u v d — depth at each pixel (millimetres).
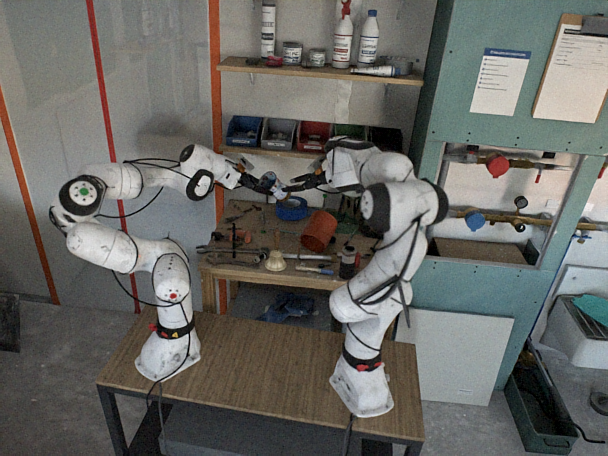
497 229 2012
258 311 2051
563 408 1791
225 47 1728
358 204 1865
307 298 2103
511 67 1407
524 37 1360
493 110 1481
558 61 1379
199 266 1598
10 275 2456
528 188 1897
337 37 1586
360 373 1325
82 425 1886
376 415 1312
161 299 1240
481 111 1487
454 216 1917
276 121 1844
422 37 1640
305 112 1828
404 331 1970
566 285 2093
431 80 1559
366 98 1775
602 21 1295
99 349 2263
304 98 1799
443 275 1839
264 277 1590
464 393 2063
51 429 1859
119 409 1966
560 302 2078
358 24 1641
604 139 1491
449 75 1440
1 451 1758
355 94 1771
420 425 1291
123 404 1990
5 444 1785
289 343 1551
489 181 1899
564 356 2357
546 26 1337
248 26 1681
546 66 1391
